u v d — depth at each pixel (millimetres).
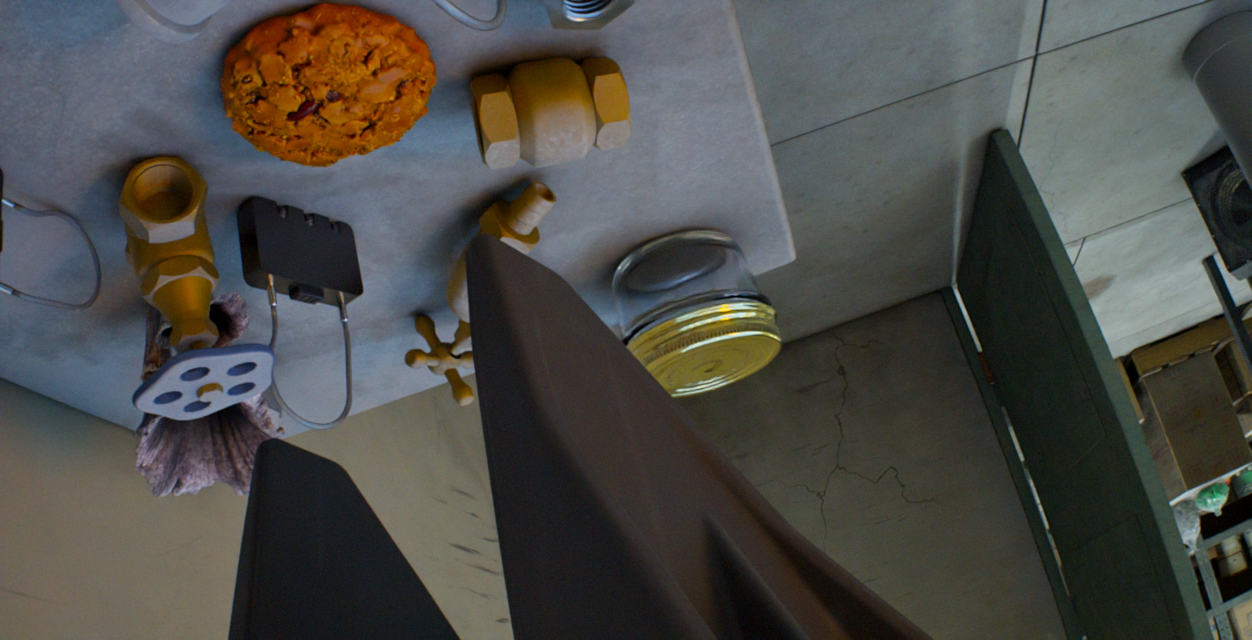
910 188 2077
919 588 2466
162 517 618
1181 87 1960
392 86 351
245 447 464
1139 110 2012
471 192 469
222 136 380
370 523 129
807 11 1441
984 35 1609
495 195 478
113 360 518
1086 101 1915
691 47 412
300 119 352
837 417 2662
